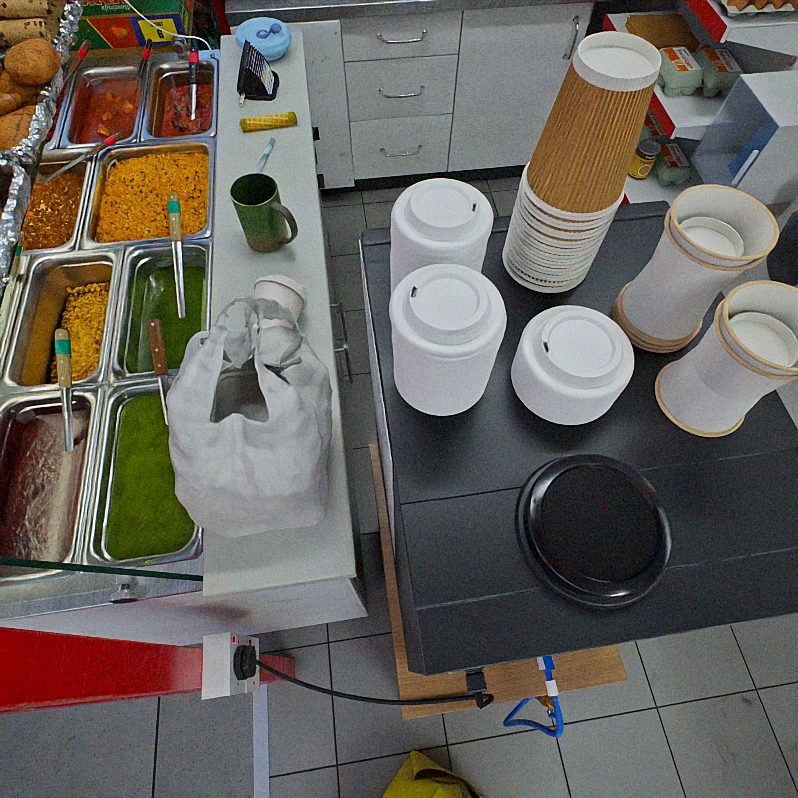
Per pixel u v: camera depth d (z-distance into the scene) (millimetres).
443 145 2190
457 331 357
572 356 423
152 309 1047
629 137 387
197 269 1097
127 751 1379
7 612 730
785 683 1475
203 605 868
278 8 1629
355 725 1414
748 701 1453
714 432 448
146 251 1051
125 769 1361
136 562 760
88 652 492
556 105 396
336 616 1330
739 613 383
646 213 580
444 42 1825
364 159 2193
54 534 823
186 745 1387
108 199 1131
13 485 859
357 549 1272
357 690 1453
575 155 397
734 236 422
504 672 903
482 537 407
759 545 407
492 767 1374
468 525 411
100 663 510
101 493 813
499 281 529
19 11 814
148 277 1085
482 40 1838
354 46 1793
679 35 1645
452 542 405
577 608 383
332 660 1487
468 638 373
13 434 885
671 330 466
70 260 1043
